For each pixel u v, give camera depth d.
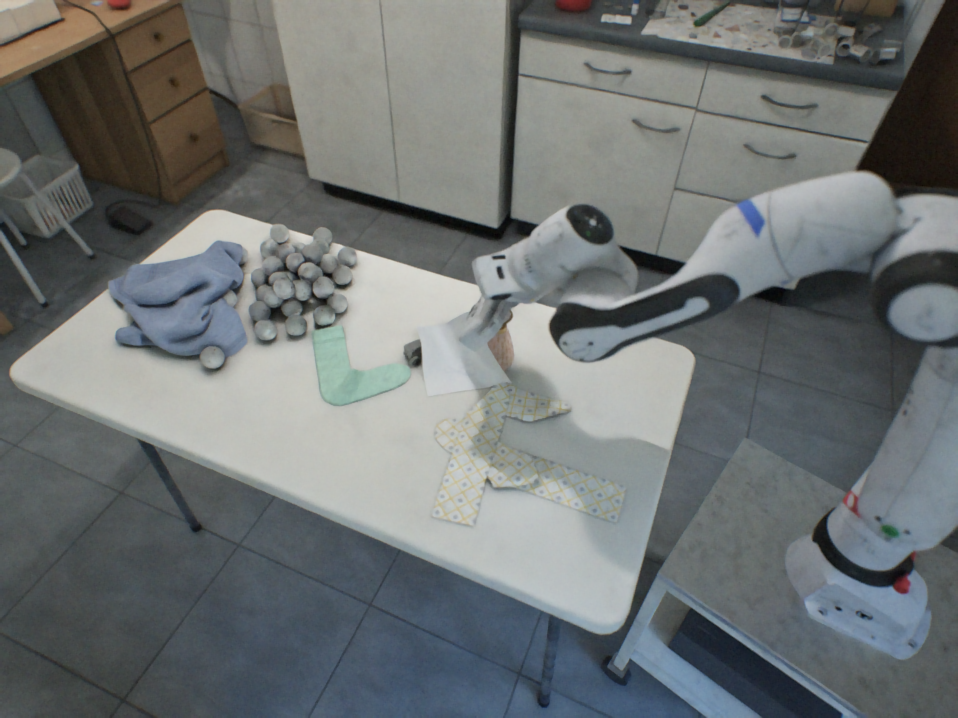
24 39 2.204
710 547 1.161
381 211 2.847
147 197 2.895
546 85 2.174
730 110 1.993
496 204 2.521
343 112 2.519
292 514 1.838
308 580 1.708
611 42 1.968
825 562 1.044
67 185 2.682
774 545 1.166
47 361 1.238
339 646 1.596
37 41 2.195
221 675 1.551
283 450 1.104
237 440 1.118
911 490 0.805
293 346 1.271
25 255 2.608
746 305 2.453
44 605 1.663
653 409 1.173
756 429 2.058
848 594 1.033
